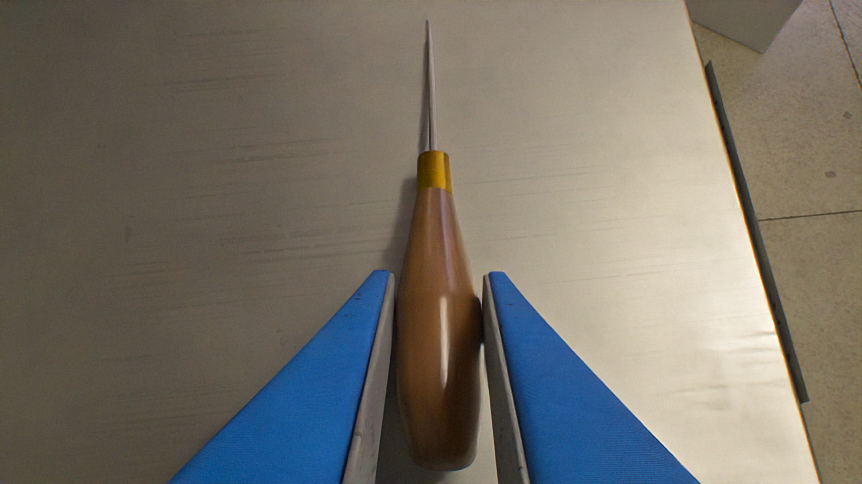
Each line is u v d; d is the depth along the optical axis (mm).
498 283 150
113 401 160
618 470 84
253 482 81
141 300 169
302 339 166
